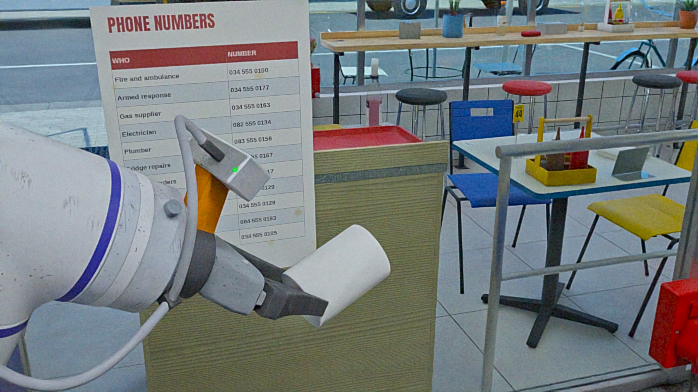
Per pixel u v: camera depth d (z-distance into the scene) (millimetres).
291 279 574
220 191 500
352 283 580
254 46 696
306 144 747
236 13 680
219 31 681
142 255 443
